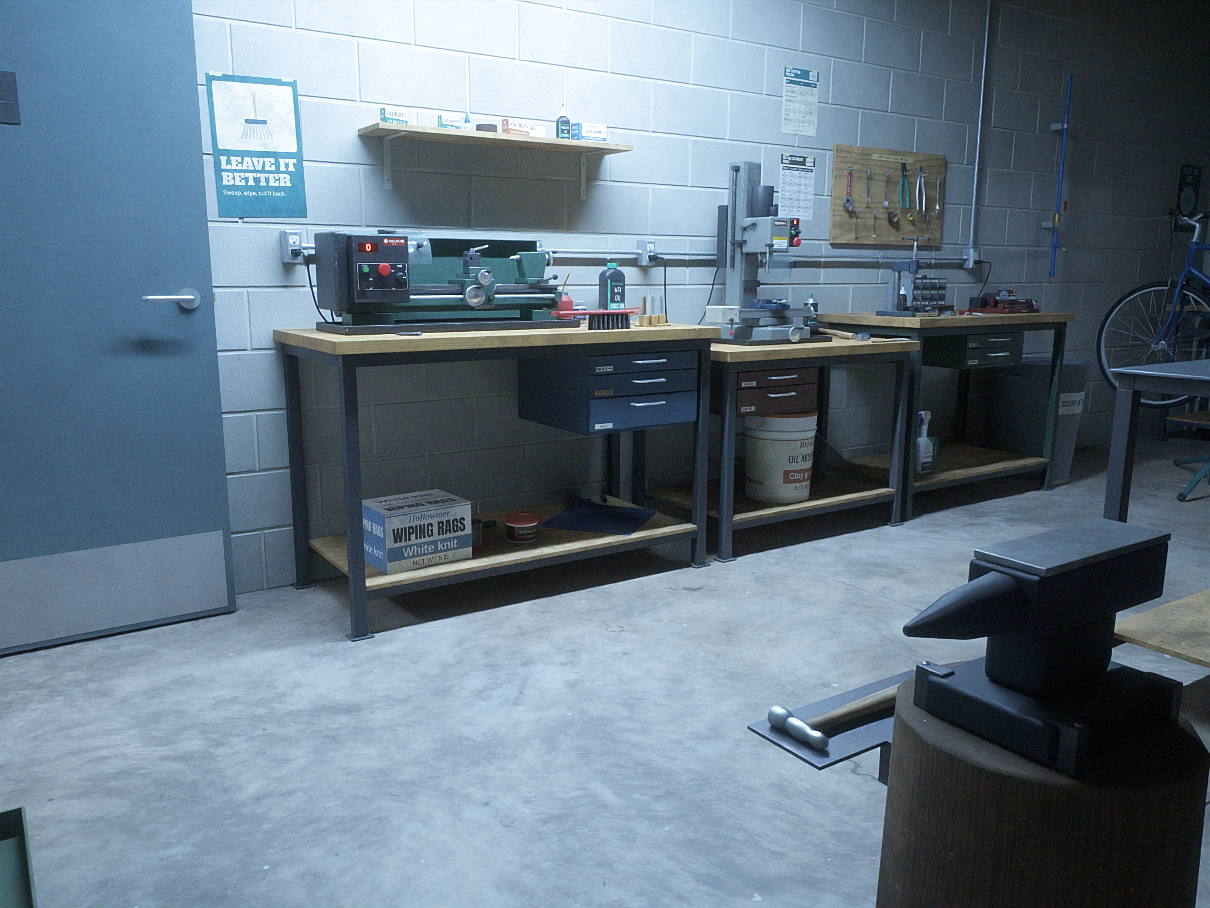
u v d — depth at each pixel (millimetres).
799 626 2962
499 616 3038
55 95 2557
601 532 3422
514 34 3462
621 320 3242
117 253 2702
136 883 1708
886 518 4272
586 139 3551
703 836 1856
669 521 3583
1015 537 3971
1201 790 1062
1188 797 1025
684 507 4278
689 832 1870
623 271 3892
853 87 4435
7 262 2554
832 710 1358
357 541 2793
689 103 3938
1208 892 1694
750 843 1834
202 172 2797
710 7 3919
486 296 3177
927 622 992
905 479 4230
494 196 3522
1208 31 6062
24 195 2552
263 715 2355
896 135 4645
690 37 3888
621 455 4037
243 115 3001
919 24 4609
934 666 1173
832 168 4440
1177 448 6017
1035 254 5428
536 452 3801
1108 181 5716
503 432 3704
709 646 2801
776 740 1314
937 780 1096
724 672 2619
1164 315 6337
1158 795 1007
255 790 2015
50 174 2579
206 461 2933
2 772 2084
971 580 1103
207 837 1847
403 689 2505
